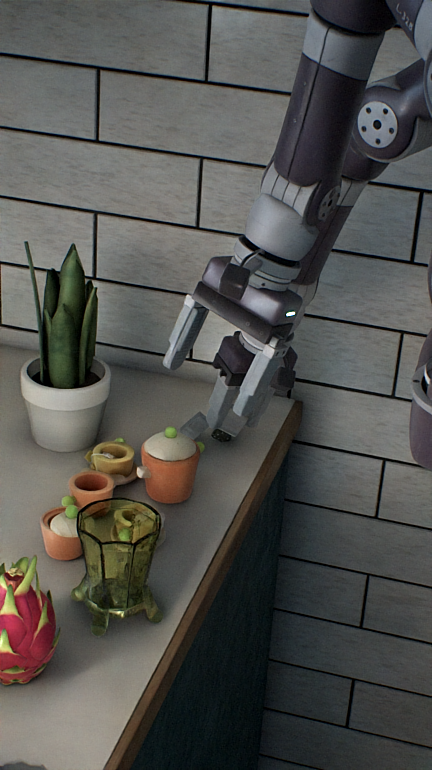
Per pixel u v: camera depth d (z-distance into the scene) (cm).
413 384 116.8
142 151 188.8
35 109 190.3
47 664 144.2
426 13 107.6
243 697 203.9
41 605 137.5
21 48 186.7
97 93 186.9
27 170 195.0
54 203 196.2
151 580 158.3
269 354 136.5
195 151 186.5
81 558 161.3
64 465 179.4
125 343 203.6
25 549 162.2
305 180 129.7
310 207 131.1
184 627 151.0
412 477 200.3
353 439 200.3
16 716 136.9
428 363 118.3
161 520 163.6
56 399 176.5
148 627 150.6
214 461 182.5
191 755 172.8
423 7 107.7
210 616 167.7
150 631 150.1
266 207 132.4
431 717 219.5
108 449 177.6
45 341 179.2
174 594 156.2
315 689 223.7
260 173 185.3
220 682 182.9
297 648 220.7
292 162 129.1
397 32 171.6
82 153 191.4
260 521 189.5
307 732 228.3
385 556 208.0
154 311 199.7
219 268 136.9
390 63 173.6
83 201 194.8
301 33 175.1
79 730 135.7
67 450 182.0
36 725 136.0
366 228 184.8
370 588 211.4
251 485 178.0
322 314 192.5
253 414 185.1
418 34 108.8
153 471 169.8
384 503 203.6
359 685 220.6
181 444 169.7
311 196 130.5
